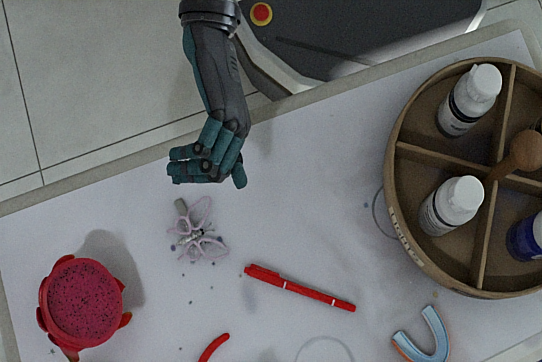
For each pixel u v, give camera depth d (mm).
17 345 766
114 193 803
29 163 1567
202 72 640
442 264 768
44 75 1610
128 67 1616
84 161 1569
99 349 767
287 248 792
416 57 842
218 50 654
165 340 770
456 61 841
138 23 1638
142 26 1637
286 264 789
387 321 777
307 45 1362
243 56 1499
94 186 804
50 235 791
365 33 1370
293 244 794
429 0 1387
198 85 643
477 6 1386
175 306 778
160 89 1606
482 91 671
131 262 787
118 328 735
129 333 771
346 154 816
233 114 648
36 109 1593
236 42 1496
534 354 771
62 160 1569
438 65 839
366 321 777
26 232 792
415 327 776
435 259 769
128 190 804
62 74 1610
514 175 750
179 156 651
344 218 800
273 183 807
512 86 772
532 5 1662
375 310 780
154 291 781
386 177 769
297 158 814
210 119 634
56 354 765
